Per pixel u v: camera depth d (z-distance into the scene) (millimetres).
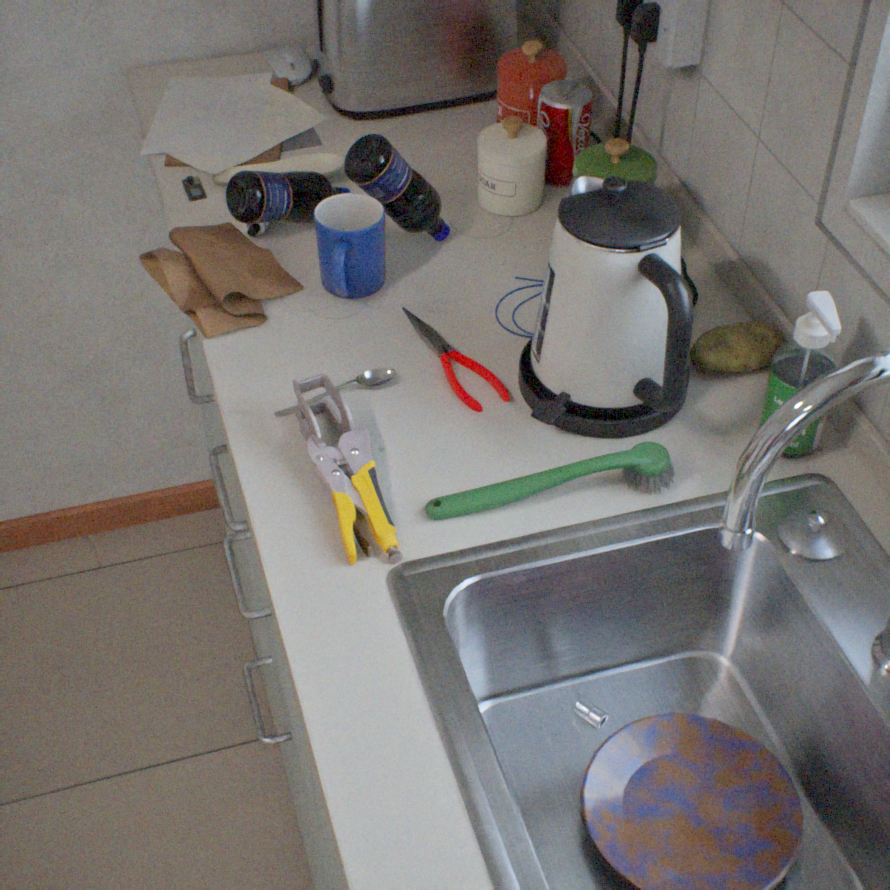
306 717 1161
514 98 1770
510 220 1711
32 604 2434
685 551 1336
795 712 1307
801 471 1381
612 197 1332
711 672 1410
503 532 1318
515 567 1283
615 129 1708
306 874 2051
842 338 1396
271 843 2088
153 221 2179
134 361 2345
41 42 1945
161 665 2335
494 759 1127
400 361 1508
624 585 1340
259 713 1784
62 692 2294
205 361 1538
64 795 2151
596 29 1871
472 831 1082
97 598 2444
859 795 1218
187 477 2551
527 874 1052
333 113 1903
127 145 2082
